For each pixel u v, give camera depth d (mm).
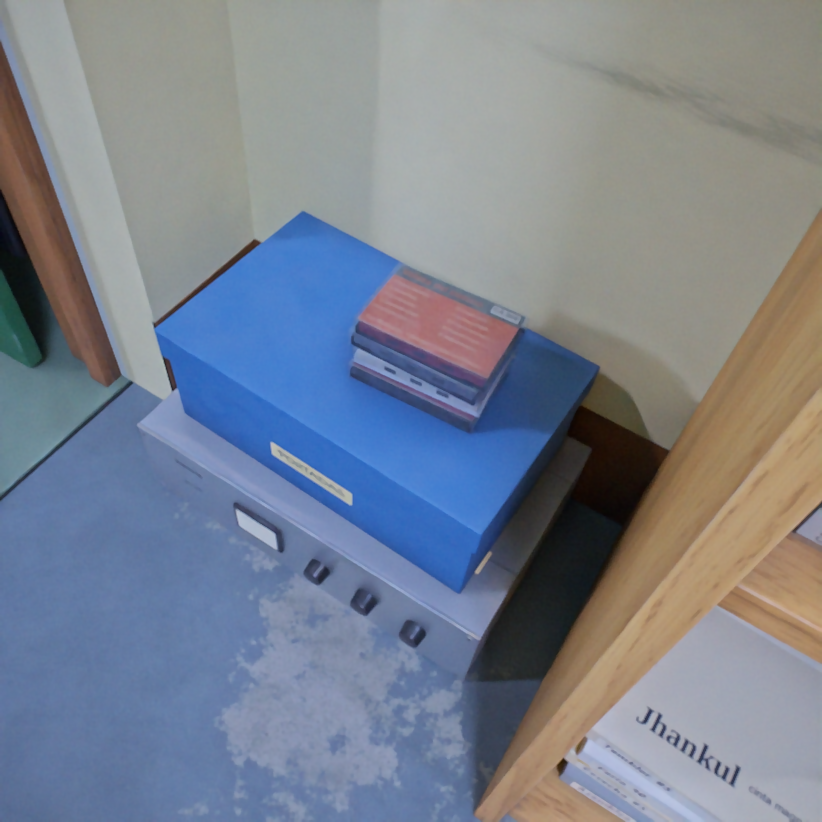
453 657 659
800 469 193
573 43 487
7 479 783
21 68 571
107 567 734
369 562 636
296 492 671
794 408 189
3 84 578
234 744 648
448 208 638
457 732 666
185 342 613
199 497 742
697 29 441
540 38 496
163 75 597
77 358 881
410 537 606
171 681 675
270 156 715
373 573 631
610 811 555
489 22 508
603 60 483
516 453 571
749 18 423
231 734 653
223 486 685
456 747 659
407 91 581
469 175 603
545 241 605
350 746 654
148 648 691
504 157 573
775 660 534
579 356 632
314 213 735
